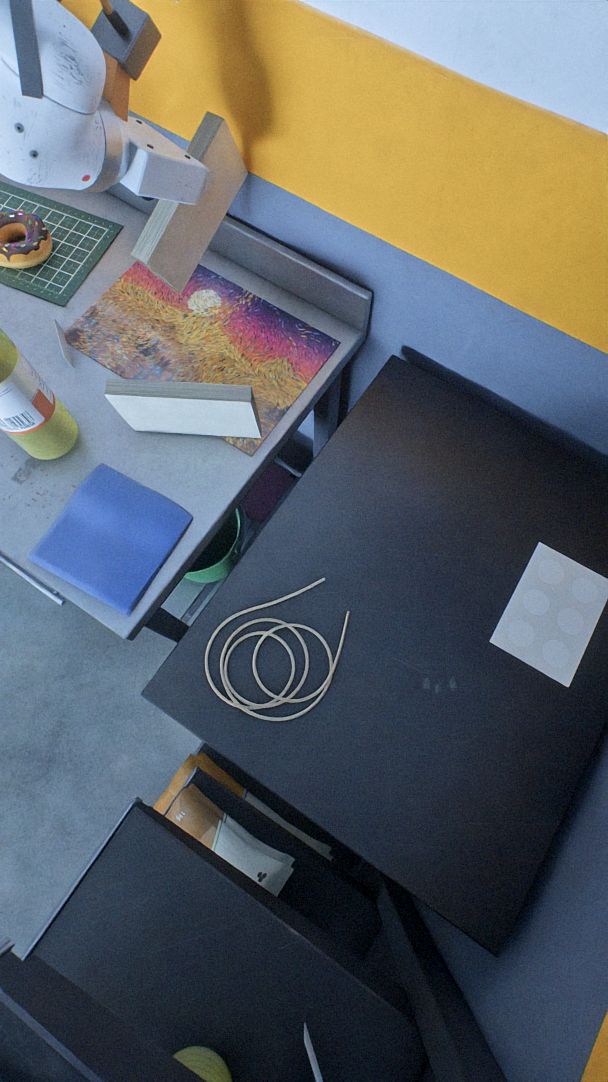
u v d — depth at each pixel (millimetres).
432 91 487
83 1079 249
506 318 650
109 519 682
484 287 631
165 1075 279
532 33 413
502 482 723
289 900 861
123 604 650
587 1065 405
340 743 613
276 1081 515
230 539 1350
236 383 762
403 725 621
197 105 652
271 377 766
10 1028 254
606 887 498
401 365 781
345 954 590
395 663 643
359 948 842
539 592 673
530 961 536
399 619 661
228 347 782
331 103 552
